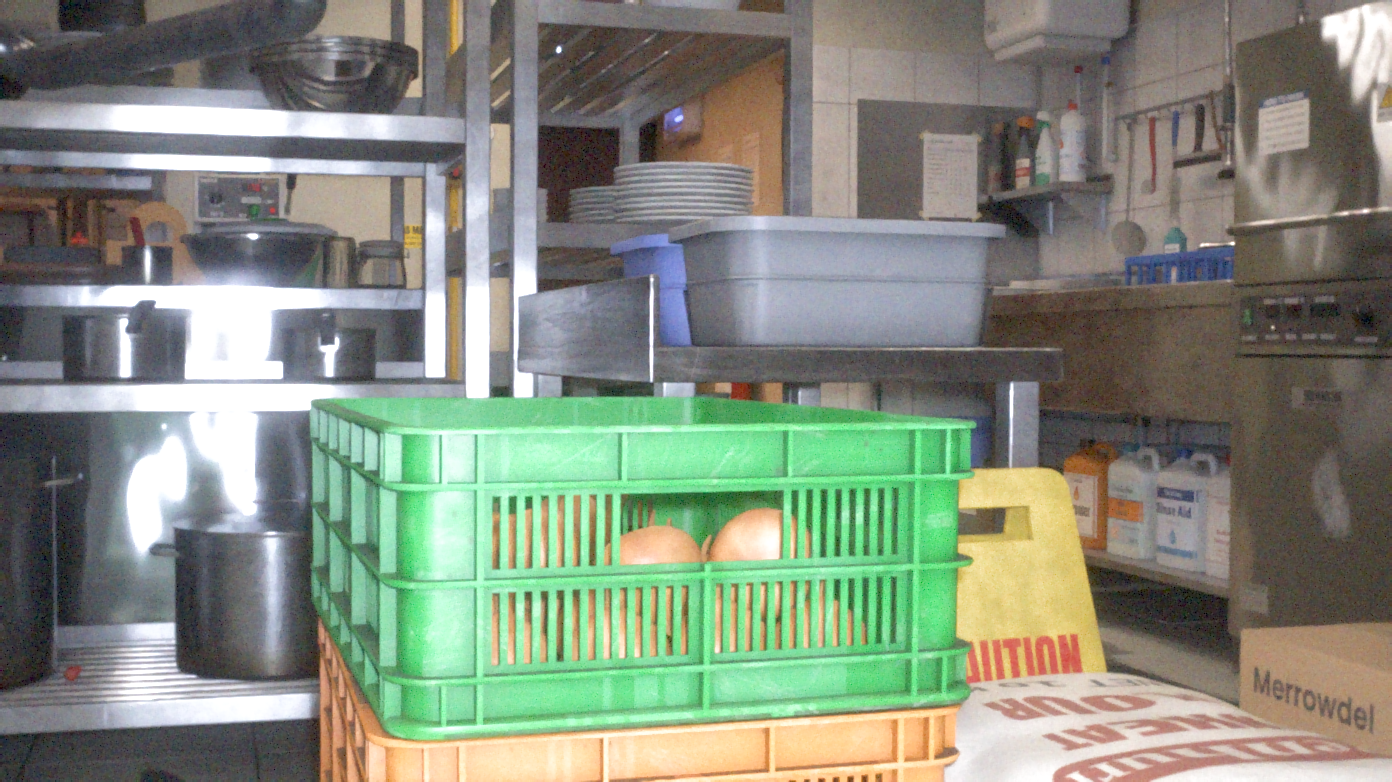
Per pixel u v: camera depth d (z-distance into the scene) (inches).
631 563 43.61
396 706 39.79
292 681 103.98
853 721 42.13
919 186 230.67
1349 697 53.30
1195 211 198.16
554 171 313.81
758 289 74.94
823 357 73.44
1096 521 175.09
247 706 98.96
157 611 119.05
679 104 138.30
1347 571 128.03
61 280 120.14
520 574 39.82
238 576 103.18
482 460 39.06
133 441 118.26
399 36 147.92
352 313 122.40
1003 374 75.97
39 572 102.50
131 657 111.30
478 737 39.26
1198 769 42.89
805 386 105.06
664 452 40.82
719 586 44.95
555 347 90.90
